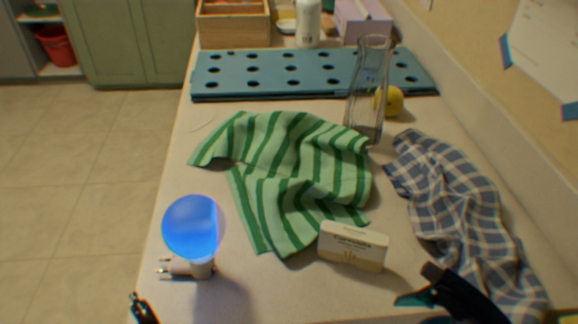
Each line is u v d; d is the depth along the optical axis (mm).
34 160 2132
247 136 748
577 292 537
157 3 2328
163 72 2608
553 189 586
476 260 507
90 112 2506
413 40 1078
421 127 837
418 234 597
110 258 1651
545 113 622
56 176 2037
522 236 611
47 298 1505
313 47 1125
